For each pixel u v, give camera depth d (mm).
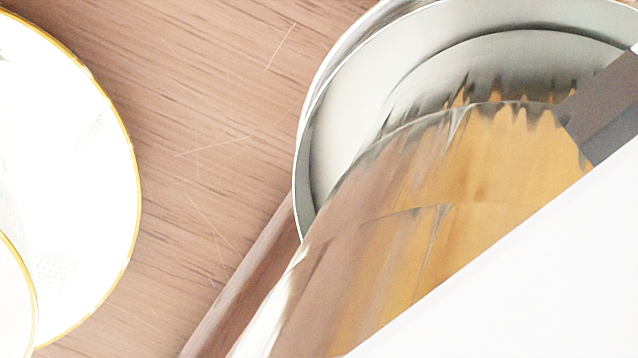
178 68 388
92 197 394
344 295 121
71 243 404
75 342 441
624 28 173
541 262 69
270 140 403
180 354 446
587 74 163
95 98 372
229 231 420
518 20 176
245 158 406
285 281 136
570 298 63
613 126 109
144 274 428
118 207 393
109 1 375
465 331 69
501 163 138
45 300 413
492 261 74
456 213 128
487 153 141
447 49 179
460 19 178
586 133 111
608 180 71
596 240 66
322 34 385
